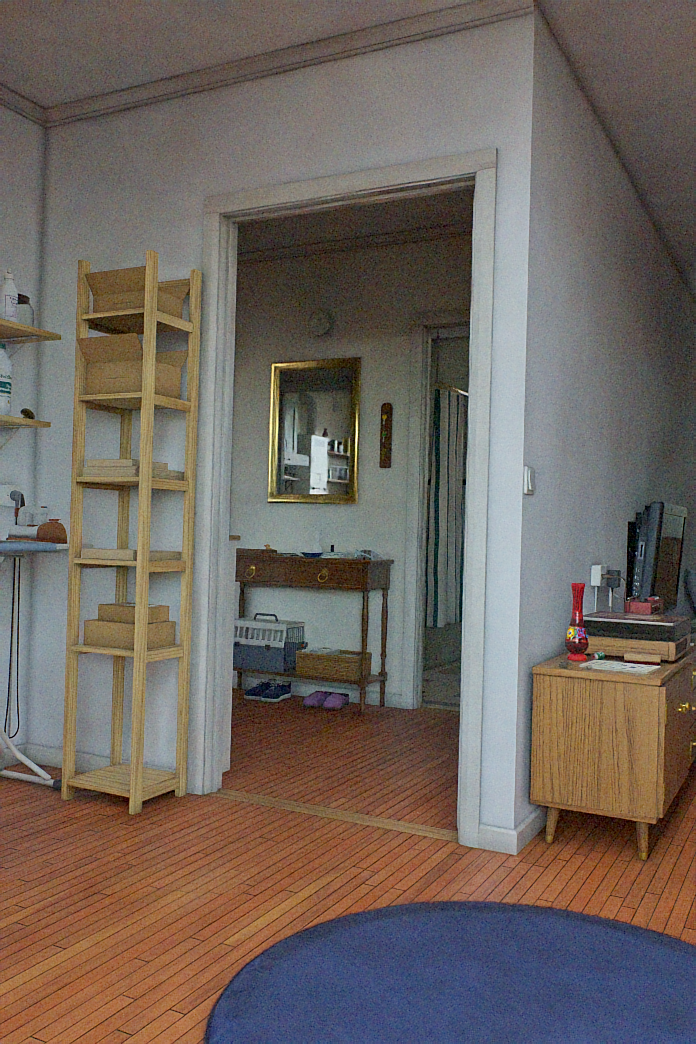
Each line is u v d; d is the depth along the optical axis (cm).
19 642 364.8
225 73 329.0
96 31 306.3
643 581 427.6
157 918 224.0
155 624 316.2
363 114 305.8
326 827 296.0
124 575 341.0
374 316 513.8
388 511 507.2
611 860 273.0
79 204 362.4
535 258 286.0
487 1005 182.7
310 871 257.5
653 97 341.3
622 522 418.7
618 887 252.0
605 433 382.5
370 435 513.2
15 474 361.4
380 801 326.0
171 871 254.6
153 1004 183.7
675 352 555.9
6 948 206.1
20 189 360.8
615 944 211.7
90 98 353.8
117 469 310.6
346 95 308.9
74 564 318.1
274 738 419.3
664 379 519.9
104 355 314.8
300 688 528.4
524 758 285.9
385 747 407.7
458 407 654.4
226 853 269.9
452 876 256.7
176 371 322.8
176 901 234.4
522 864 267.6
